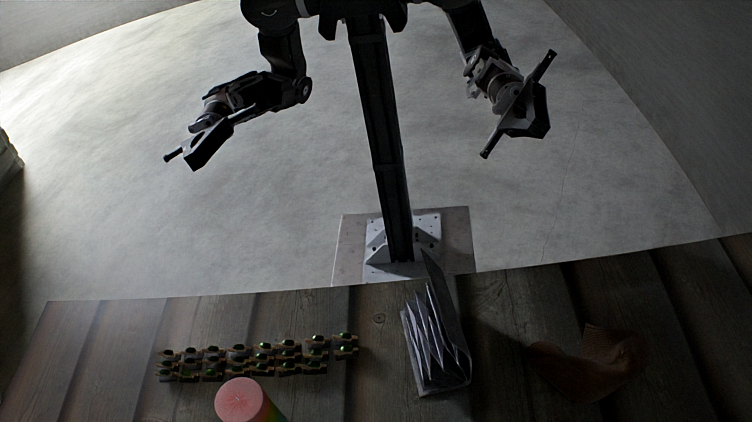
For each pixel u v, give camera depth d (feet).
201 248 6.732
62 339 2.501
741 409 1.563
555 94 8.310
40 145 11.002
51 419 2.071
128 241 7.144
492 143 2.077
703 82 5.276
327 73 10.320
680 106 6.059
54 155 10.256
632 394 1.762
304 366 2.135
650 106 7.116
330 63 10.708
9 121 13.477
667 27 5.940
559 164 6.831
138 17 19.132
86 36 19.562
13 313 6.297
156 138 9.567
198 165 1.985
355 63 2.674
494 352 2.080
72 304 2.719
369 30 2.522
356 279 3.851
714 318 1.911
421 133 7.965
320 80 10.110
